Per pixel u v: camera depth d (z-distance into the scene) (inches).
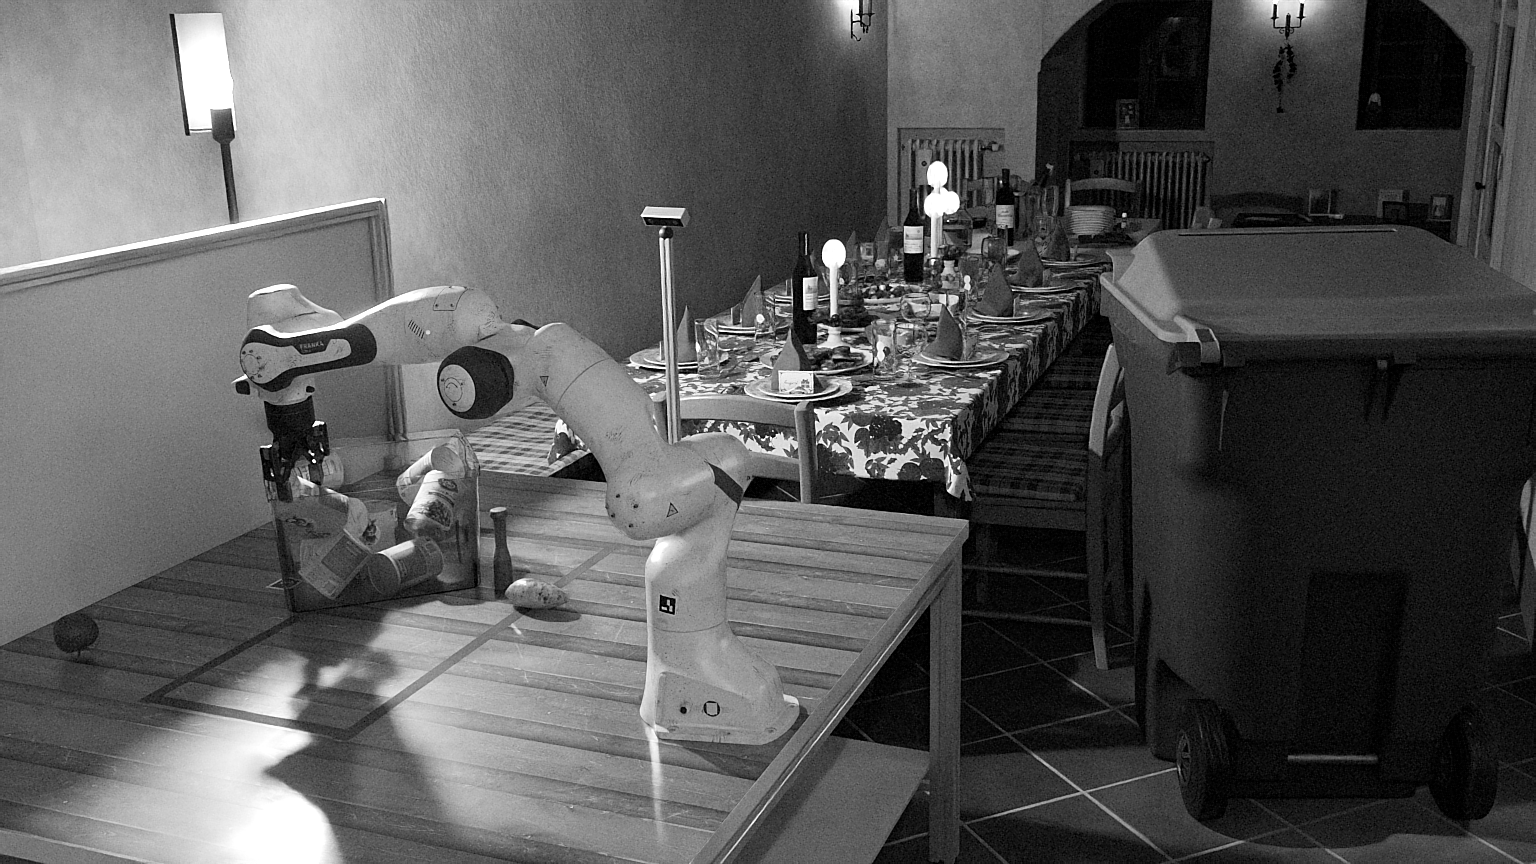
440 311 84.25
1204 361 109.66
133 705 86.05
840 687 87.34
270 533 114.29
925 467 138.63
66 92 121.57
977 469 158.22
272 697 86.55
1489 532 117.53
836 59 295.03
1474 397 113.92
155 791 76.37
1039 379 276.54
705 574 79.72
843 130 302.29
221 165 138.36
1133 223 248.52
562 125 196.21
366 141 158.02
